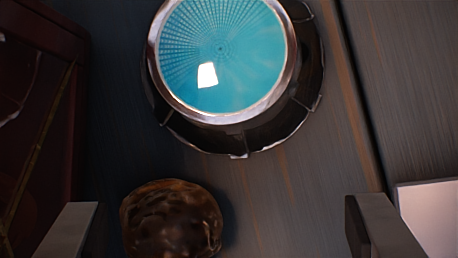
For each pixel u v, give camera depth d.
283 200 0.497
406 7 0.496
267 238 0.497
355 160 0.495
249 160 0.499
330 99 0.497
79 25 0.472
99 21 0.506
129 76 0.504
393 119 0.495
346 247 0.494
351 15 0.498
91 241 0.230
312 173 0.496
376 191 0.494
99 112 0.504
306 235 0.496
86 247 0.227
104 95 0.505
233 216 0.498
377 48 0.496
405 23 0.496
